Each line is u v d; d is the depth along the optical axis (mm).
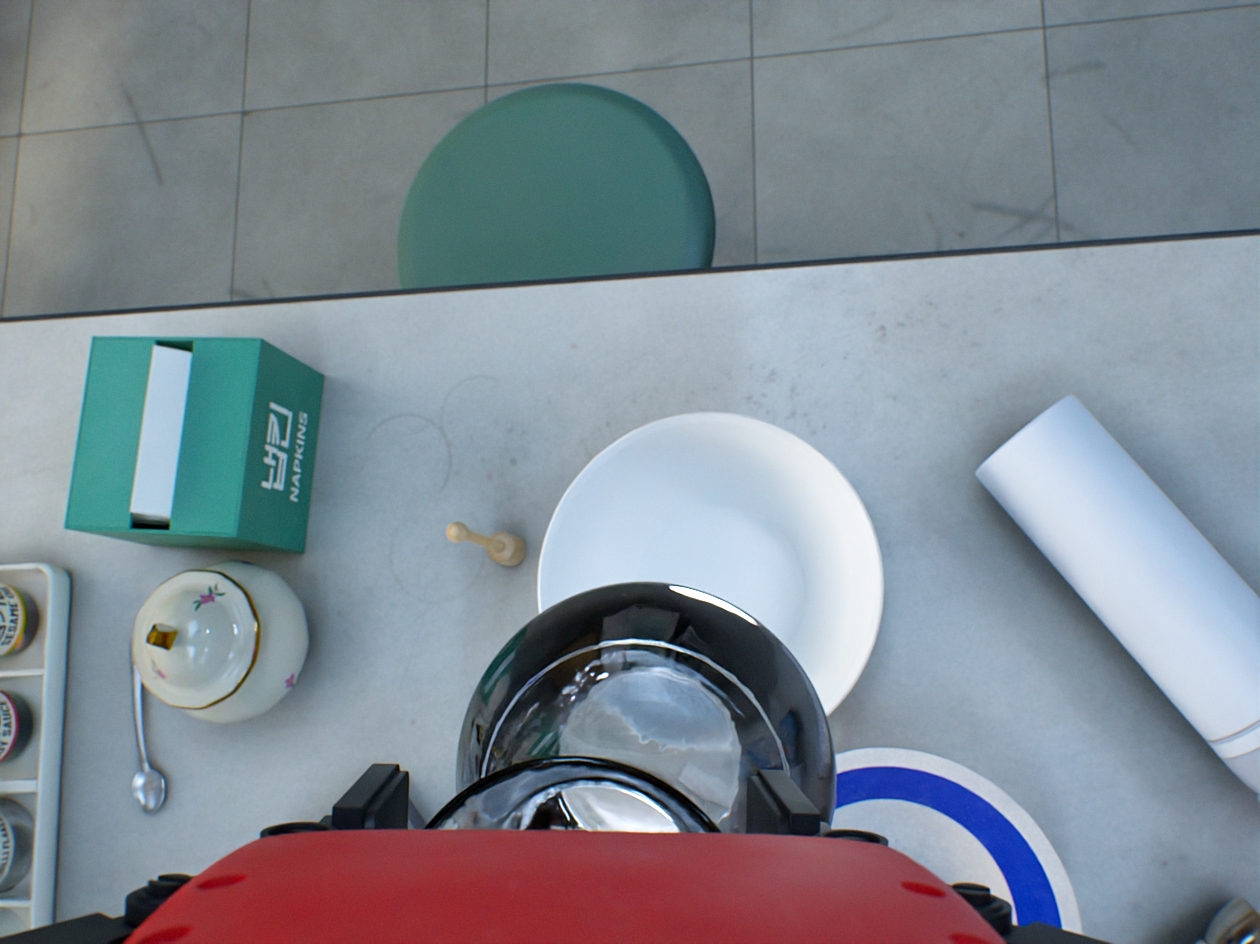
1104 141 1482
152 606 701
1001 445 700
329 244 1680
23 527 825
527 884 121
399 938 104
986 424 704
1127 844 649
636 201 1085
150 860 763
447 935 104
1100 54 1503
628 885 122
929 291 725
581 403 758
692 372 746
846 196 1538
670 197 1078
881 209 1525
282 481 743
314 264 1679
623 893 118
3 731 755
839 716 692
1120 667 666
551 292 775
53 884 768
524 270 1096
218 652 677
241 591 693
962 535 696
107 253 1753
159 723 778
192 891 127
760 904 118
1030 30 1527
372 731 748
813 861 140
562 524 669
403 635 755
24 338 852
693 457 692
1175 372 687
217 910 118
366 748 746
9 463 836
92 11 1836
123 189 1767
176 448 709
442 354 783
